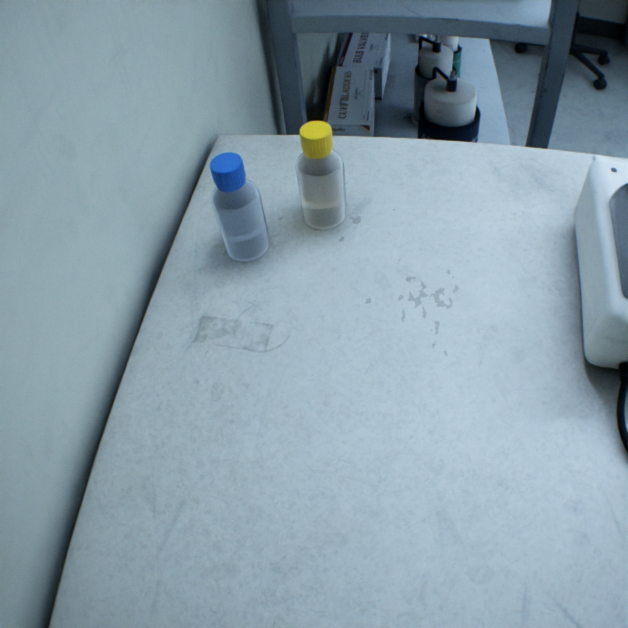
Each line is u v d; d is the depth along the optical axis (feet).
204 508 1.093
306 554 1.020
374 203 1.562
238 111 2.136
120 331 1.349
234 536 1.053
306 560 1.013
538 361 1.215
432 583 0.959
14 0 0.783
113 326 1.312
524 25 2.057
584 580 0.912
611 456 1.056
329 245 1.483
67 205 1.071
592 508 0.997
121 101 1.235
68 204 1.075
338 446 1.149
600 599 0.882
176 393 1.262
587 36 7.756
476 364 1.229
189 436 1.194
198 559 1.029
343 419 1.185
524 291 1.333
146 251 1.463
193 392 1.259
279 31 2.295
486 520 1.019
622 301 1.003
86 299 1.180
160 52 1.398
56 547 1.062
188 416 1.224
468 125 2.914
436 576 0.966
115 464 1.167
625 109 6.470
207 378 1.278
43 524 1.018
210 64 1.778
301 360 1.283
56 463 1.077
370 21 2.193
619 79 6.931
